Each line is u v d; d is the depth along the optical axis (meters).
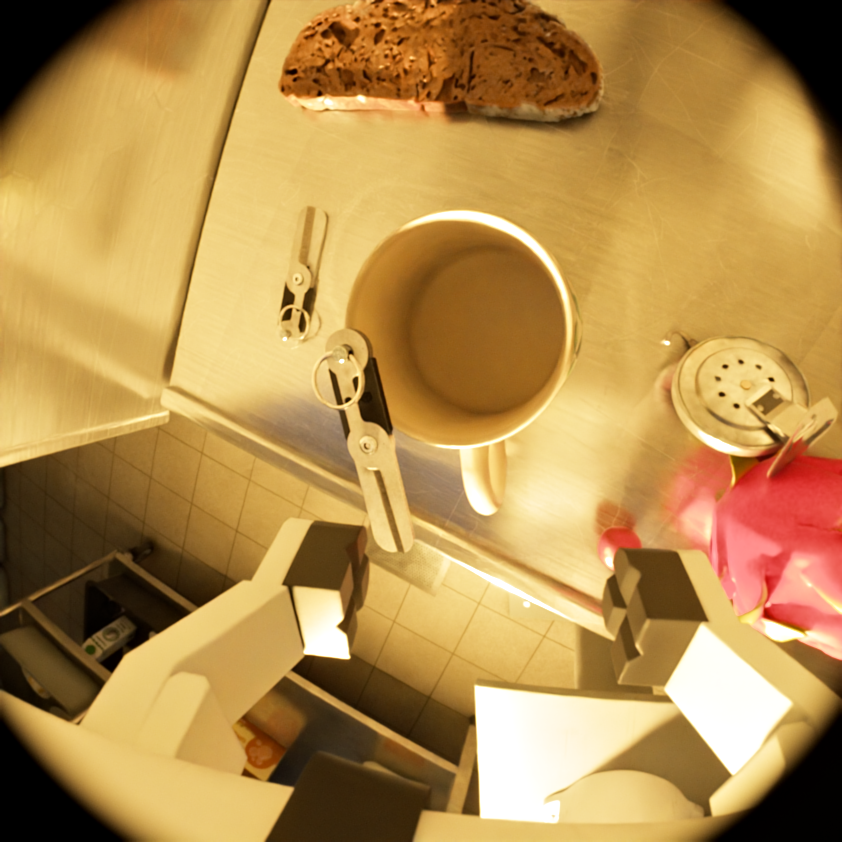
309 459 0.298
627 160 0.213
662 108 0.203
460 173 0.238
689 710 0.064
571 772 0.457
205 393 0.317
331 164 0.259
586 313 0.232
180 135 0.249
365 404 0.164
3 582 2.040
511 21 0.204
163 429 1.487
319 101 0.240
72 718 0.913
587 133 0.216
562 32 0.197
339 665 1.444
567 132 0.218
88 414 0.274
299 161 0.264
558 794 0.465
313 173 0.263
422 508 0.282
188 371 0.318
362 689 1.435
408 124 0.241
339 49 0.231
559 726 0.450
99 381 0.272
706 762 0.408
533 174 0.227
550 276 0.154
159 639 0.057
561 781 0.463
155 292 0.286
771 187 0.194
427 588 1.286
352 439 0.168
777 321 0.205
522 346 0.238
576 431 0.245
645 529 0.243
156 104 0.225
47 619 1.114
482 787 0.496
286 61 0.237
